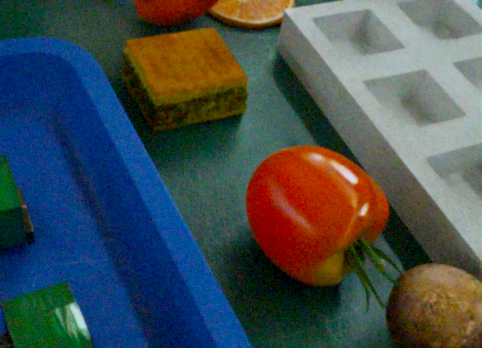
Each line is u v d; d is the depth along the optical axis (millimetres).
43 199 350
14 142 373
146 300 316
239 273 338
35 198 349
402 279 313
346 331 325
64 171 364
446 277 310
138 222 325
